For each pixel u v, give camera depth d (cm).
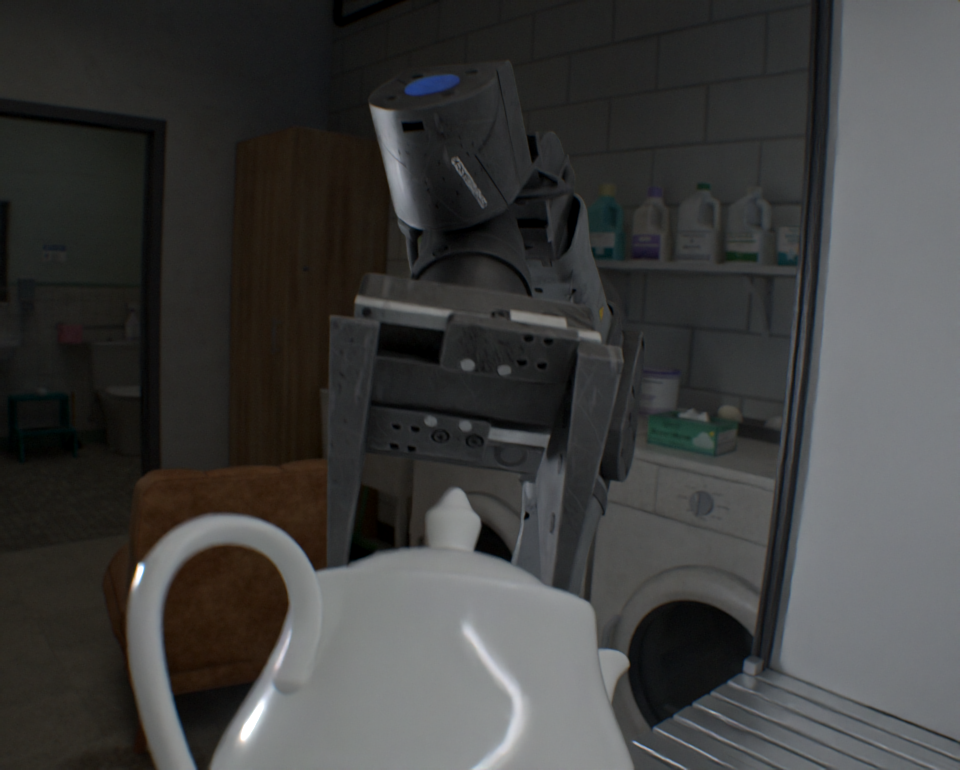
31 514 383.3
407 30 351.2
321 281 347.4
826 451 85.7
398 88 34.2
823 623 86.5
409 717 19.5
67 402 520.3
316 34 392.7
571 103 280.5
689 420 169.2
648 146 256.4
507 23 302.3
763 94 223.4
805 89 213.3
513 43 300.5
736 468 154.0
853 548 83.6
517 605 22.3
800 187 217.1
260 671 204.0
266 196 347.2
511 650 21.5
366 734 19.2
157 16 334.2
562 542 28.5
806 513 87.9
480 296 31.5
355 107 386.3
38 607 275.8
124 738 199.9
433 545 27.5
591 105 273.3
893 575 80.1
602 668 32.2
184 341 369.2
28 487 431.2
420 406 32.2
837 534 85.0
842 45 80.8
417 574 22.3
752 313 231.8
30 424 526.7
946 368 75.0
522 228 41.9
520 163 36.9
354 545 356.9
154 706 17.9
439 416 32.1
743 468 154.3
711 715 81.5
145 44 332.9
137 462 510.2
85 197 531.6
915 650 78.2
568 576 28.4
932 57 73.6
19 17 294.1
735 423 170.4
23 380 519.7
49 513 387.6
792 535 89.4
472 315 29.5
